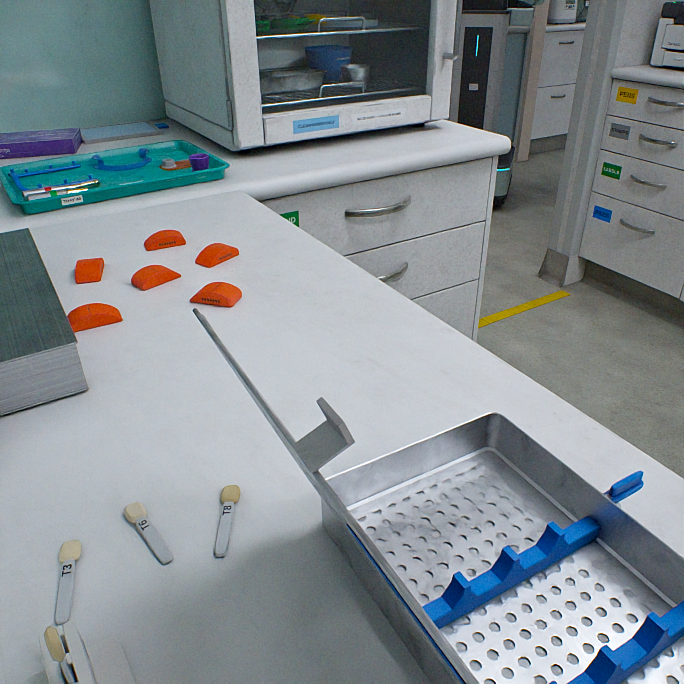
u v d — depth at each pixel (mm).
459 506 383
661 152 2135
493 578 324
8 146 1141
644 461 418
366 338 563
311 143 1216
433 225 1263
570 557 350
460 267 1363
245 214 859
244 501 391
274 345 555
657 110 2103
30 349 462
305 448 185
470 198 1284
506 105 4151
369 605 325
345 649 303
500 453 423
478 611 321
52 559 352
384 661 298
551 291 2591
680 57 2091
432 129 1315
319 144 1208
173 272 672
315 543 361
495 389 492
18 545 361
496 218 3366
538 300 2518
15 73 1252
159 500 392
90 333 577
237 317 601
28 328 490
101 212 887
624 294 2518
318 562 349
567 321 2367
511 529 368
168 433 450
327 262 712
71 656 270
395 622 306
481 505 384
